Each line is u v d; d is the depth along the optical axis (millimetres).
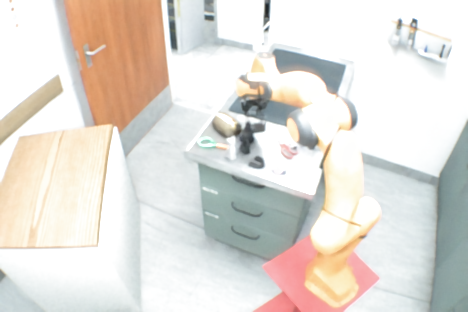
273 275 1222
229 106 1766
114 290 1544
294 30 2225
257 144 1555
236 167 1440
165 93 3015
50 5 1682
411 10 1760
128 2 2129
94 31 1928
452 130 2121
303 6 2079
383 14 1868
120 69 2310
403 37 1860
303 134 902
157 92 2884
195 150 1524
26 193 1412
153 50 2623
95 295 1570
